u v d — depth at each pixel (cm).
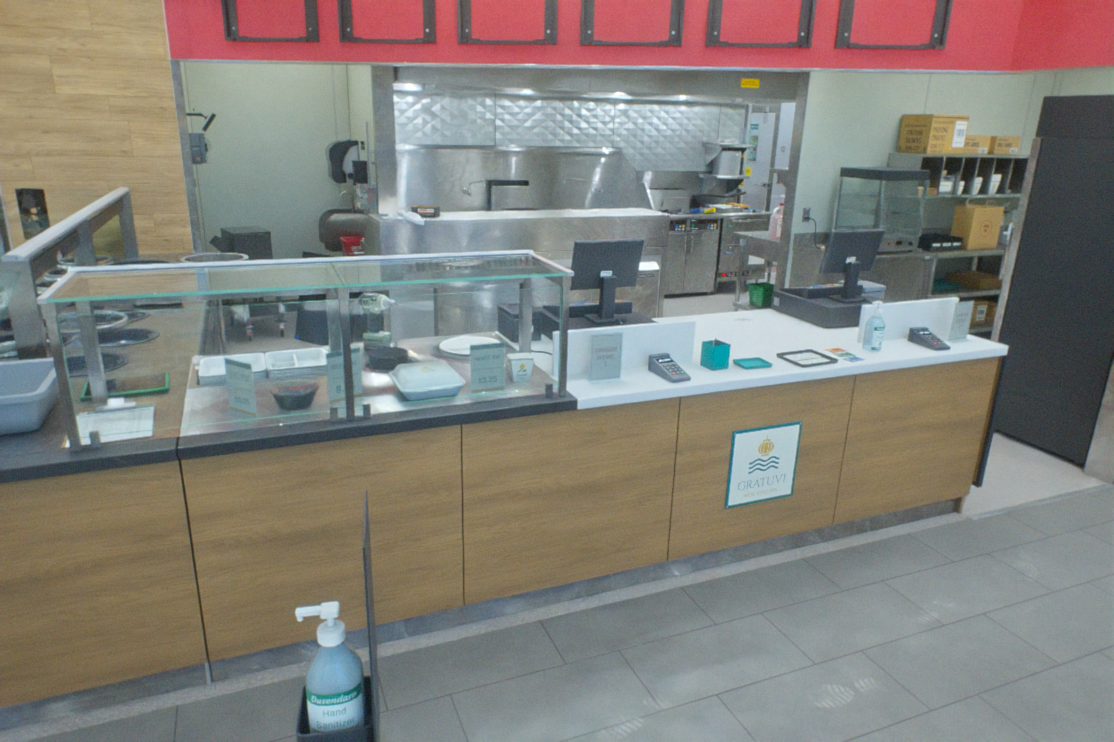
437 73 600.7
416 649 260.3
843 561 319.9
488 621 275.9
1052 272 418.5
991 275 639.4
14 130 463.9
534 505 265.3
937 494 348.6
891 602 292.5
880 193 547.9
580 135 808.6
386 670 250.0
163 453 209.5
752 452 296.5
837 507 325.3
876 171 549.4
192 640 231.9
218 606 231.9
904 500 340.9
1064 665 259.6
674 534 294.2
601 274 313.2
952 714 236.5
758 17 443.4
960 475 350.9
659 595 293.6
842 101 578.3
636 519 284.7
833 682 249.1
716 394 281.7
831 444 312.6
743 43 445.4
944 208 650.9
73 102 471.1
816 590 299.1
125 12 467.6
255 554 231.5
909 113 606.2
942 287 617.9
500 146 776.2
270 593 237.1
